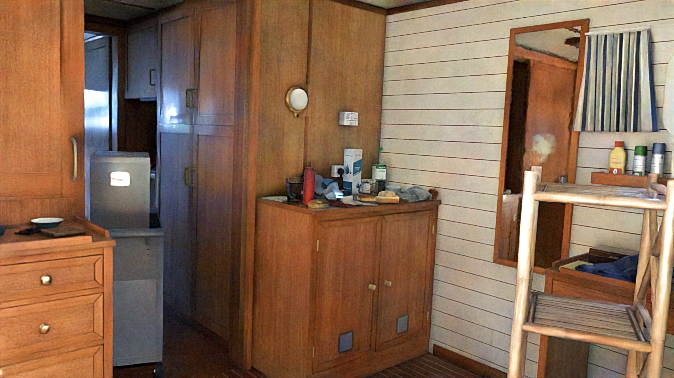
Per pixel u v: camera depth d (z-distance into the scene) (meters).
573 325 1.376
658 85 2.128
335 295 2.505
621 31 2.147
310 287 2.389
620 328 1.367
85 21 3.732
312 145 2.926
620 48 2.125
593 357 2.354
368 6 3.094
